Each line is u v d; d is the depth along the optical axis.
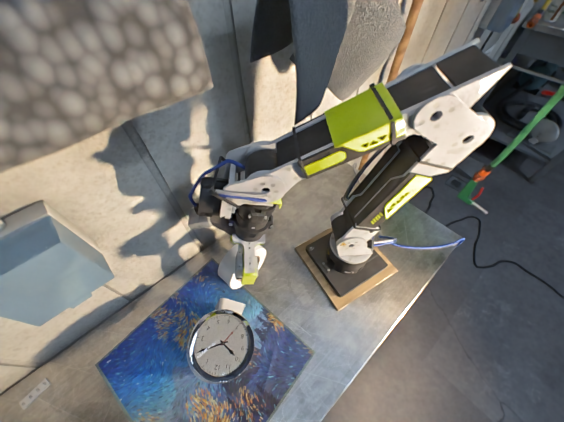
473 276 1.492
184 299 0.569
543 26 1.434
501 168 2.009
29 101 0.148
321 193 0.749
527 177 1.948
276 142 0.343
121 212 0.419
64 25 0.147
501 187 1.893
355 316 0.544
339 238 0.479
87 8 0.151
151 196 0.441
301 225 0.684
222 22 0.347
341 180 0.778
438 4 0.718
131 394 0.468
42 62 0.145
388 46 0.386
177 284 0.592
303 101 0.334
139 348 0.512
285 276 0.600
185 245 0.590
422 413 1.126
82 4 0.150
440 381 1.194
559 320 1.343
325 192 0.751
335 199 0.735
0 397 0.470
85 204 0.370
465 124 0.269
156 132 0.377
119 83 0.173
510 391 1.167
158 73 0.185
